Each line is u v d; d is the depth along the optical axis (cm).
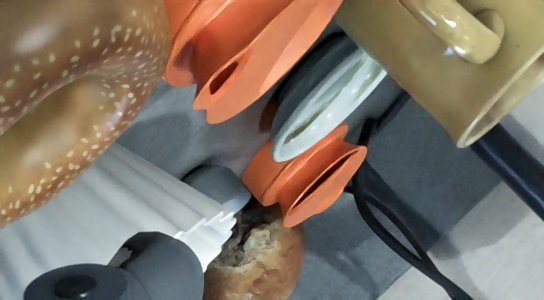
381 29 40.8
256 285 70.1
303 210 66.2
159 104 44.8
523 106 64.3
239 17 34.5
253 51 34.4
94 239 38.5
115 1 27.3
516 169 58.9
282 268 70.2
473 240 85.1
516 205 85.8
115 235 38.5
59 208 39.2
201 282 19.9
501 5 38.5
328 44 55.9
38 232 38.9
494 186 84.1
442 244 85.1
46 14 25.8
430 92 40.9
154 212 39.3
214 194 54.9
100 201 39.4
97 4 26.8
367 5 40.7
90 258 37.9
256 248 69.0
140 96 31.9
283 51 37.5
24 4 25.7
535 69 45.7
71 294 17.9
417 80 41.0
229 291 69.1
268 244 69.1
